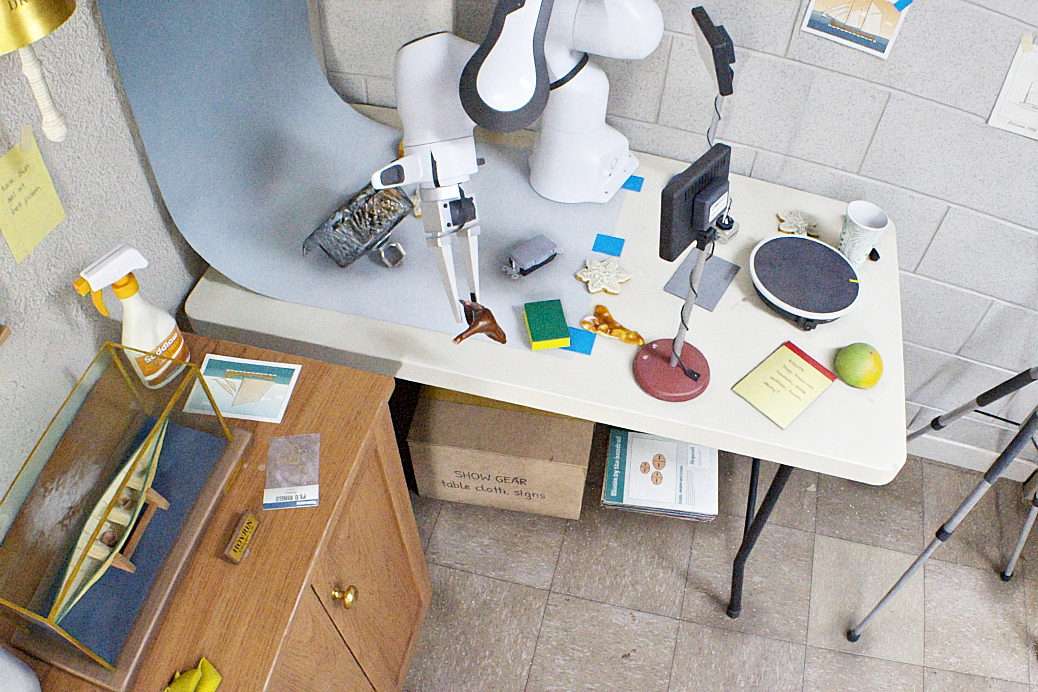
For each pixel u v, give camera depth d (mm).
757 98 1344
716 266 1313
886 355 1268
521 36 757
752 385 1176
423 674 1602
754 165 1470
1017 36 1135
